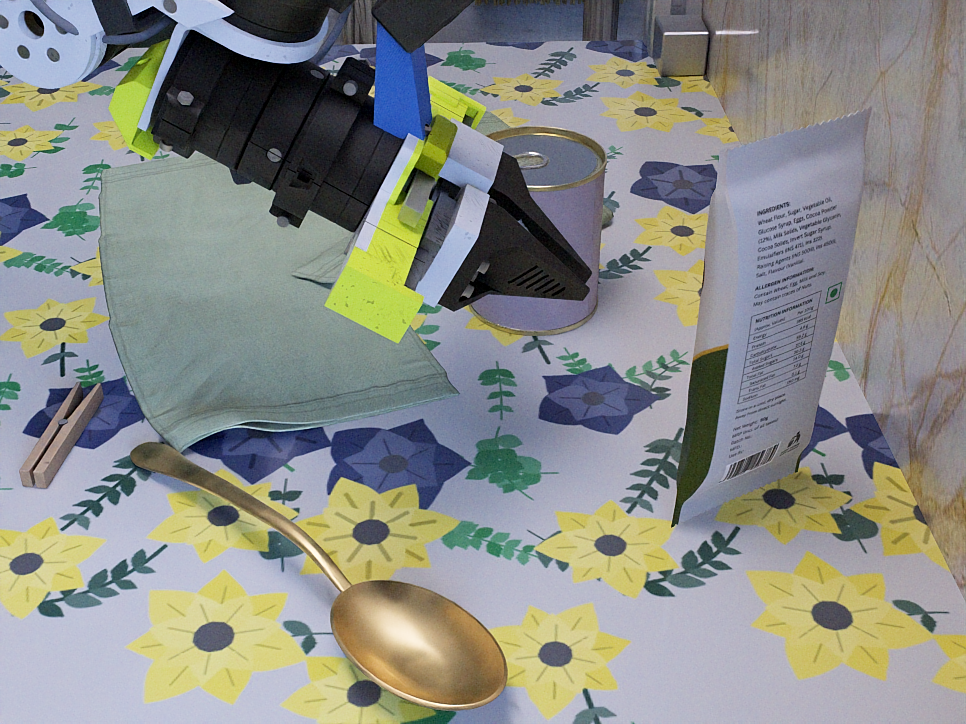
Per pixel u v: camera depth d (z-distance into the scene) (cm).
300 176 54.5
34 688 51.4
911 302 60.7
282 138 53.7
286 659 52.7
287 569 56.9
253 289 75.6
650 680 51.8
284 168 54.4
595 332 72.5
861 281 67.6
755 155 49.2
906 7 60.4
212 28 50.7
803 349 54.9
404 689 50.6
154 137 54.7
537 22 193.7
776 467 61.1
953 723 50.1
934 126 57.5
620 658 52.8
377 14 50.8
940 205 57.0
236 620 54.4
